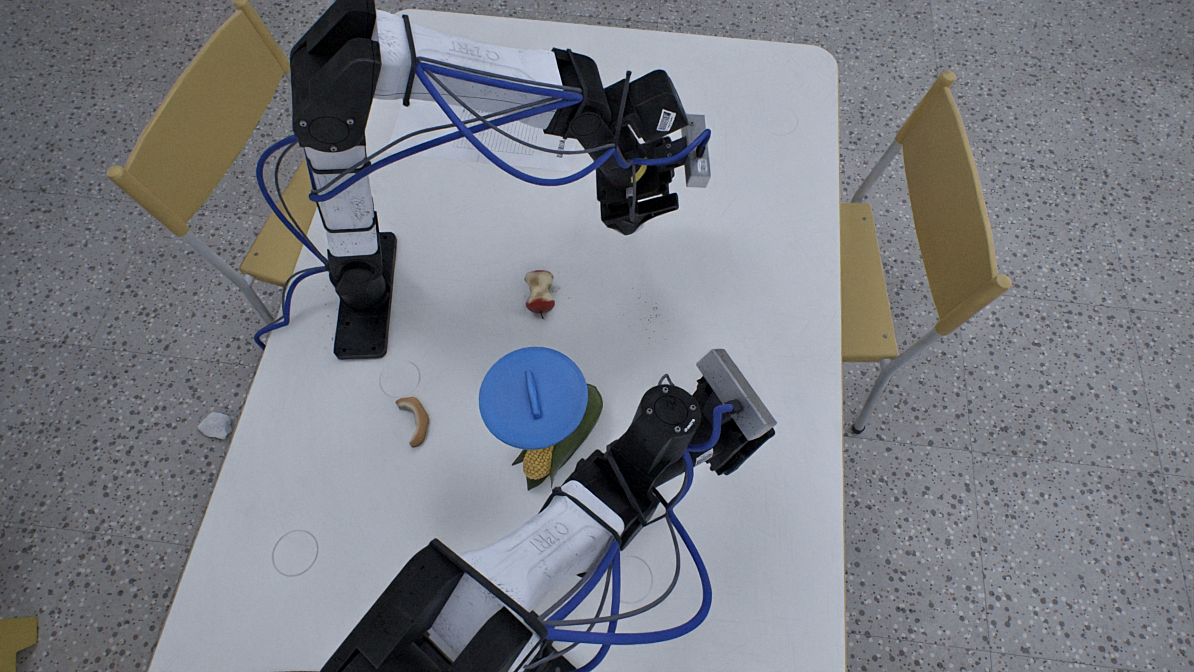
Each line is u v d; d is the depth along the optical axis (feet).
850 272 4.315
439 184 3.607
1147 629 4.521
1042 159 6.105
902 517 4.817
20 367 5.275
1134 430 5.079
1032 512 4.833
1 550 4.719
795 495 2.941
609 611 2.750
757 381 3.155
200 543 2.856
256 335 3.240
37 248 5.713
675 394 2.132
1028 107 6.351
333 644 2.699
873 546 4.736
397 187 3.599
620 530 2.004
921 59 6.595
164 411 5.131
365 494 2.940
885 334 4.124
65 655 4.450
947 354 5.329
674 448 2.090
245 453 3.013
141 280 5.590
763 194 3.583
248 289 4.328
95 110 6.323
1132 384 5.229
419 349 3.219
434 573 1.482
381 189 3.594
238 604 2.759
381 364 3.187
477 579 1.499
